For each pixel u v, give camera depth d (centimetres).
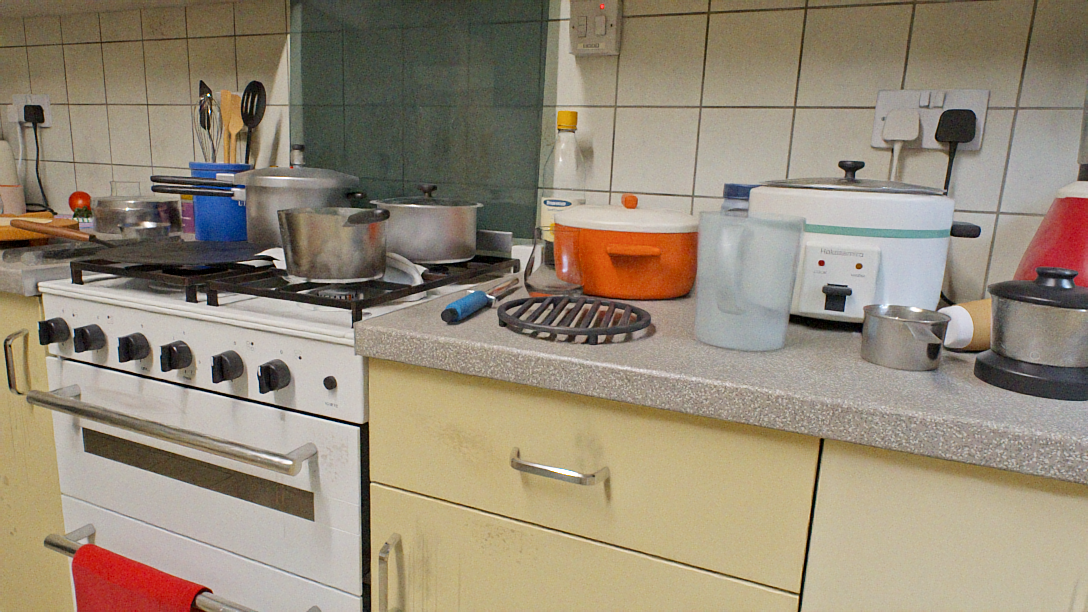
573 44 118.7
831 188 80.8
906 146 103.3
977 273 103.2
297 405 85.5
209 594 90.6
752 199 89.8
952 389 61.6
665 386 63.6
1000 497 55.8
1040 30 95.2
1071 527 54.1
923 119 101.8
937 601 59.1
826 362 68.8
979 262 102.9
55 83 179.8
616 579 71.5
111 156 175.9
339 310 94.4
